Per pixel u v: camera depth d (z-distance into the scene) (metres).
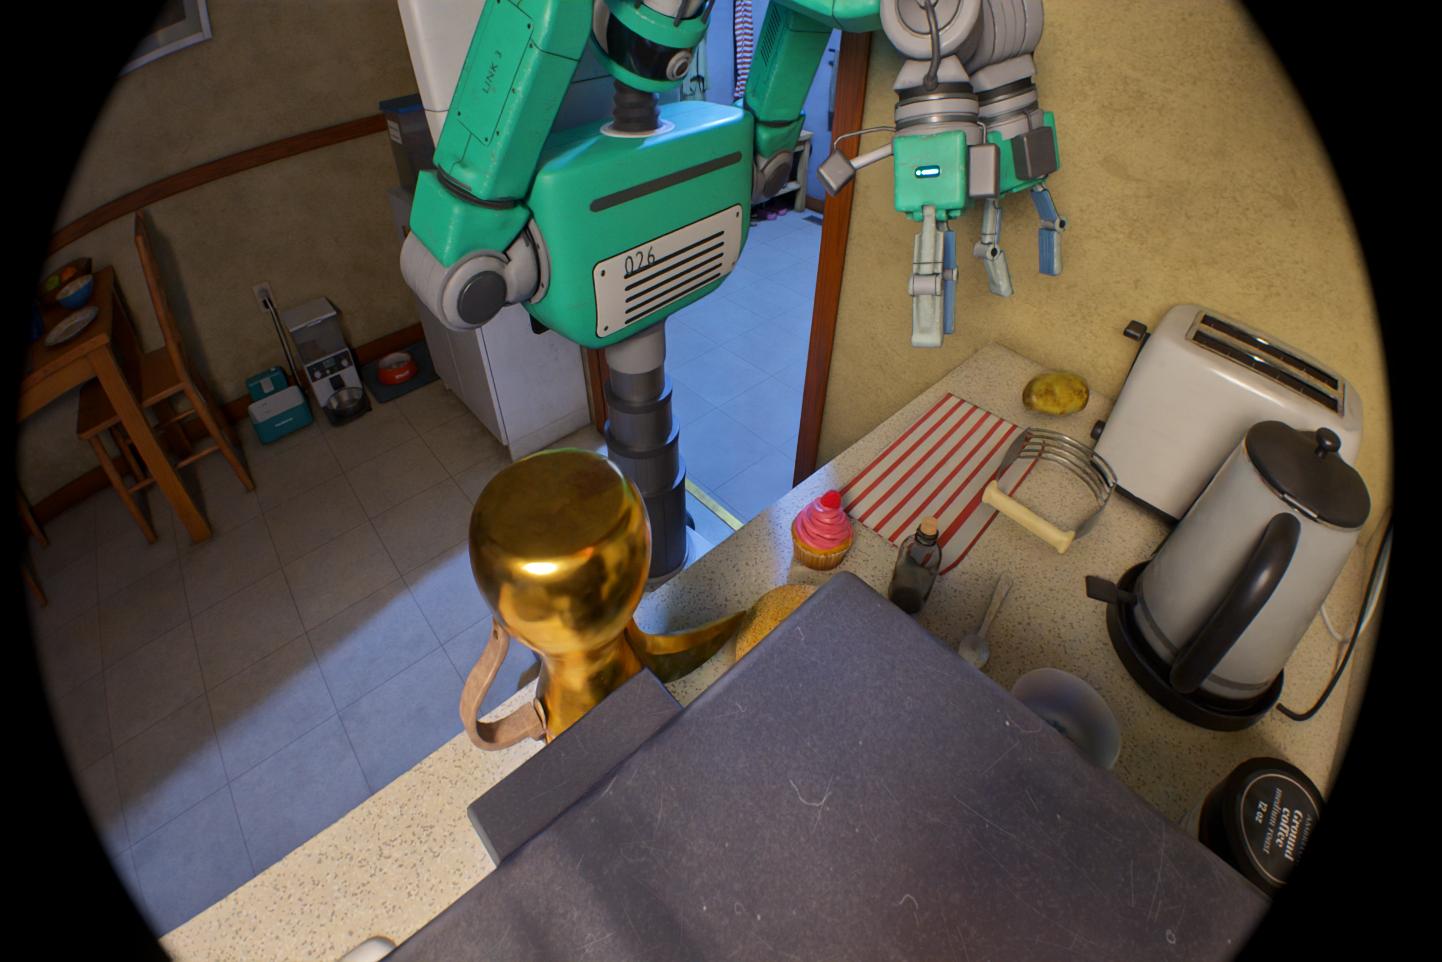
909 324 1.093
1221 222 0.664
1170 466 0.644
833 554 0.613
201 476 2.139
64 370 1.408
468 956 0.117
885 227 1.048
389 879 0.418
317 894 0.406
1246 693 0.473
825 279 1.179
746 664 0.170
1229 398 0.572
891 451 0.769
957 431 0.801
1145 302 0.776
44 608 1.651
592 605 0.274
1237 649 0.455
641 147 0.731
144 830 1.211
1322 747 0.461
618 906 0.126
